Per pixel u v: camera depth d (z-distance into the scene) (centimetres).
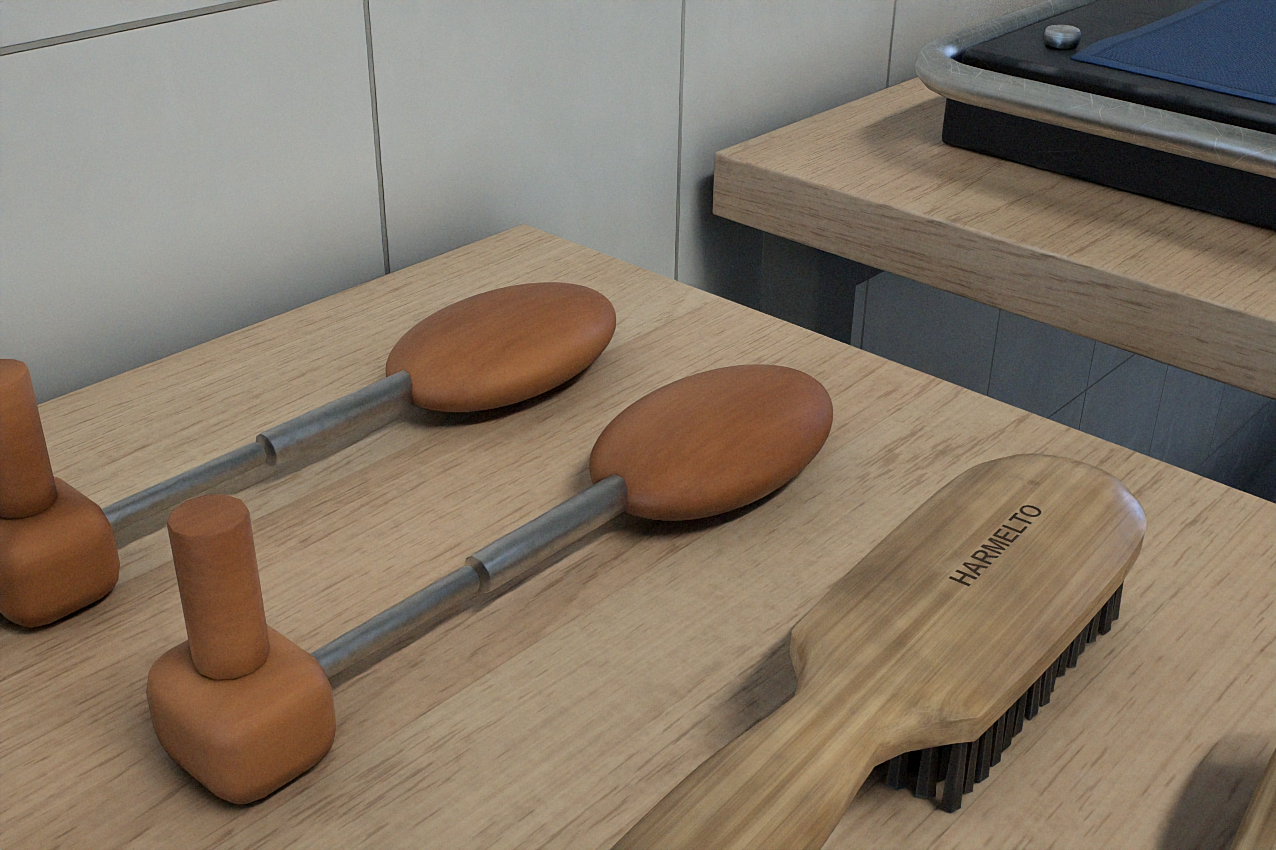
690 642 40.4
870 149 77.5
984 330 113.6
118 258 54.0
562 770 35.9
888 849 33.8
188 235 55.9
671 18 72.9
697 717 37.7
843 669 32.9
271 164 57.7
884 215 70.8
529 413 51.7
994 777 35.9
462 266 63.0
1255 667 39.8
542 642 40.3
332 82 58.6
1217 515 46.5
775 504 46.7
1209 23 78.5
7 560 38.7
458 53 63.1
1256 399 181.0
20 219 50.6
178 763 35.1
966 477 40.6
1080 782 35.8
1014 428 51.2
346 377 53.9
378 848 33.6
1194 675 39.5
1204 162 68.9
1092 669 39.6
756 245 85.6
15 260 51.0
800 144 78.0
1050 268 65.7
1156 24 78.2
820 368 55.1
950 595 35.4
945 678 32.8
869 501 46.9
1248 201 68.1
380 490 47.1
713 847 28.1
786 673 39.3
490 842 33.8
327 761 36.0
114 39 50.9
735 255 84.3
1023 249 66.3
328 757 36.2
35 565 39.0
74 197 51.8
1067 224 68.4
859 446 50.0
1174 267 64.1
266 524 45.2
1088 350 131.9
